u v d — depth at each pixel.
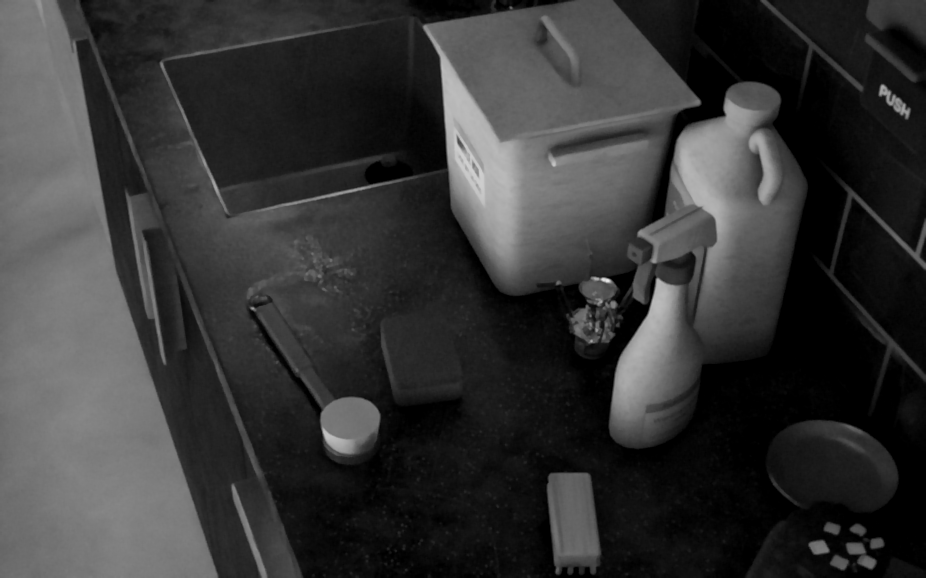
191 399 1.919
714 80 1.469
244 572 1.793
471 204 1.480
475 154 1.413
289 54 1.862
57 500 2.403
